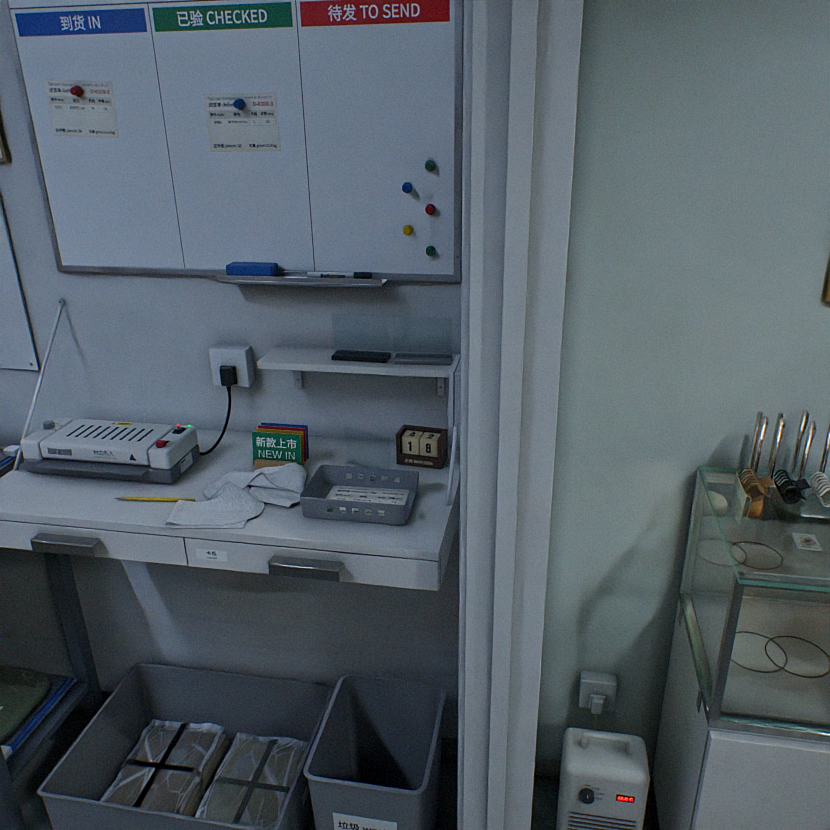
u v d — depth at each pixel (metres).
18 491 1.456
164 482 1.466
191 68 1.399
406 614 1.828
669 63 1.262
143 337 1.660
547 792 1.897
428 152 1.379
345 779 1.806
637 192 1.351
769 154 1.287
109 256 1.583
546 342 0.942
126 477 1.478
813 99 1.243
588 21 1.259
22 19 1.422
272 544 1.295
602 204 1.370
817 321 1.381
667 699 1.705
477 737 1.226
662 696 1.782
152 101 1.437
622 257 1.401
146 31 1.388
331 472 1.447
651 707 1.801
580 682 1.769
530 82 0.817
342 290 1.529
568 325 1.471
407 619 1.834
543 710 1.867
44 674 1.976
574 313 1.459
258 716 2.007
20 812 1.765
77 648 1.962
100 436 1.506
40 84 1.465
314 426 1.668
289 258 1.511
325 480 1.455
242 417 1.694
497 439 1.007
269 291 1.560
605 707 1.782
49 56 1.440
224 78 1.395
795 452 1.446
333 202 1.449
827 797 1.287
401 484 1.427
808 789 1.288
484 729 1.217
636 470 1.565
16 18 1.423
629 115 1.304
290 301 1.560
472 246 0.911
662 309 1.425
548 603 1.738
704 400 1.479
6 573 2.028
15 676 1.956
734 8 1.214
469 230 0.910
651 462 1.552
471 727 1.220
